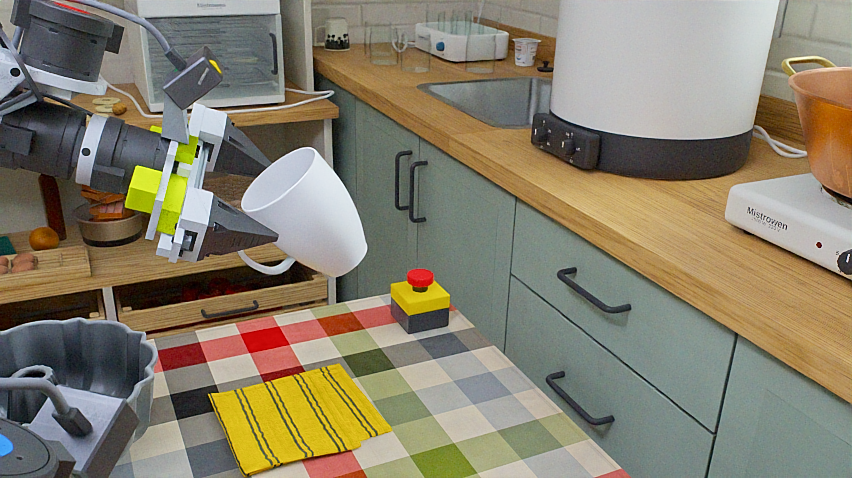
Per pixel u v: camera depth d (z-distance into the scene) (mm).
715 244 1017
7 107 540
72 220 2236
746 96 1234
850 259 874
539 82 1977
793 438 855
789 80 999
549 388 1315
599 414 1190
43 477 290
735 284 908
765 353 873
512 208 1337
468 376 1043
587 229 1110
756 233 1012
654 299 1032
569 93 1295
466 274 1541
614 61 1208
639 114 1217
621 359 1118
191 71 598
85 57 591
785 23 1482
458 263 1567
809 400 828
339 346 1105
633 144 1236
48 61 579
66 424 373
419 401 988
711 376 956
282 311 2176
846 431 792
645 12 1159
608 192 1194
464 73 2018
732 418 935
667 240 1025
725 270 943
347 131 2077
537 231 1274
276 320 1169
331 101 2164
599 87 1238
